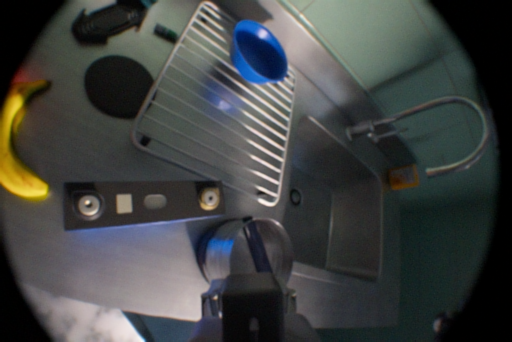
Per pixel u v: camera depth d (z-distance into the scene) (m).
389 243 0.720
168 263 0.298
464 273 0.947
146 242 0.287
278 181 0.416
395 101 0.625
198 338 0.080
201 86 0.390
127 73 0.306
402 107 0.637
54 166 0.240
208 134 0.379
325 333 1.419
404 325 1.077
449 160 0.793
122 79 0.300
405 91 0.583
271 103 0.493
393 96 0.611
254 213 0.403
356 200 0.816
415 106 0.524
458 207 1.101
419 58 0.484
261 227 0.352
